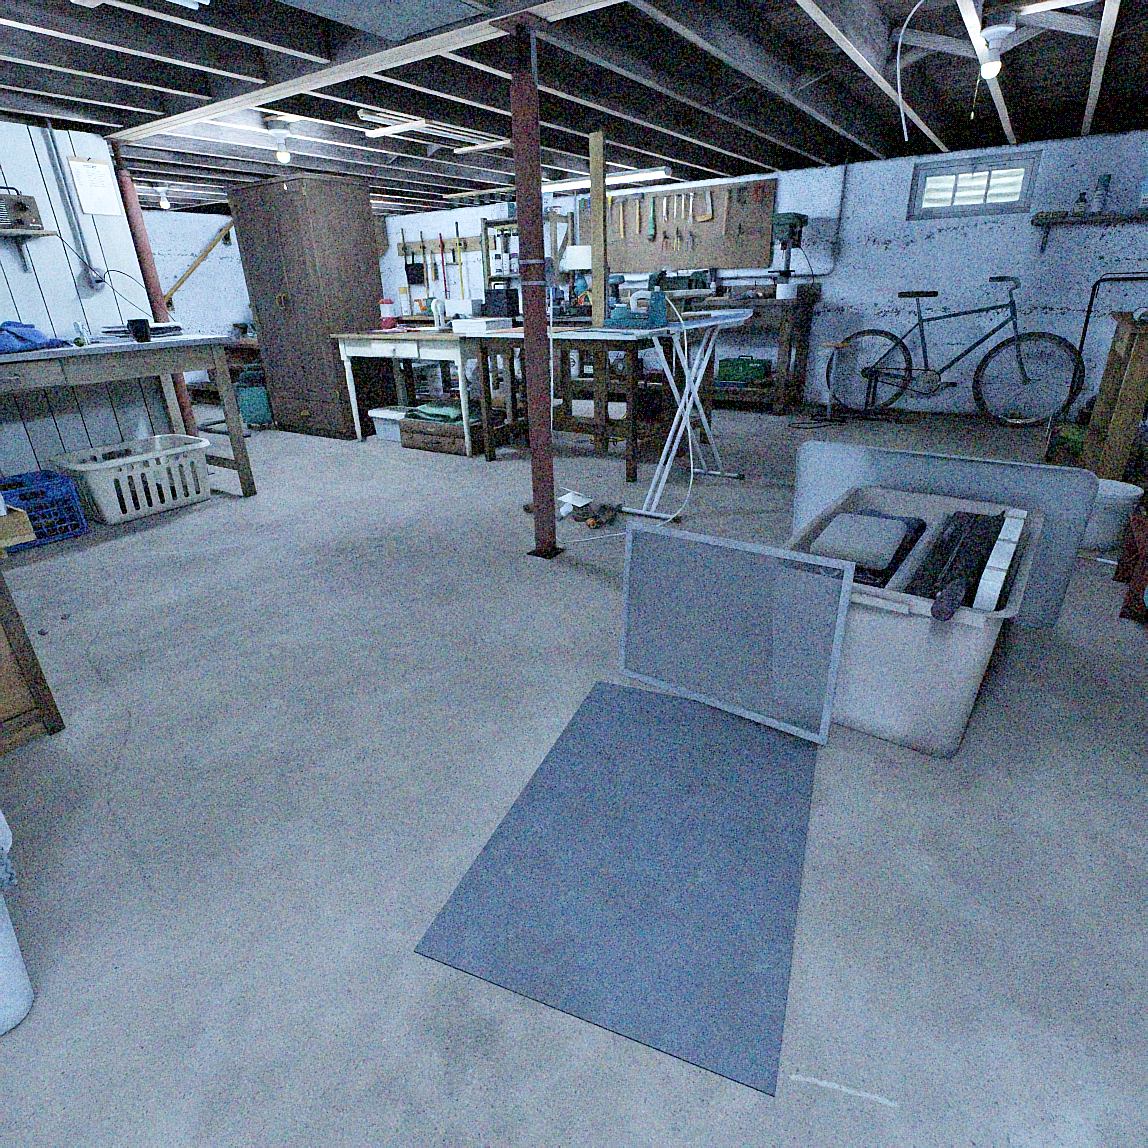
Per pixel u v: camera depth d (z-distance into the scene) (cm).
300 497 373.0
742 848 132.7
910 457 210.8
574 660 202.9
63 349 291.0
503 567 271.6
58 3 212.6
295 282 476.8
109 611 244.5
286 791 153.4
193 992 109.8
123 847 139.3
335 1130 91.2
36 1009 108.0
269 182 453.8
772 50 290.2
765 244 563.2
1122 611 216.3
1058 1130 88.7
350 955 115.1
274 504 362.1
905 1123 89.9
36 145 325.9
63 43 246.2
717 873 127.3
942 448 432.2
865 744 162.6
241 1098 95.1
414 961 113.7
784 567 157.3
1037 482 193.4
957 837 135.1
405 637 219.5
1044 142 447.9
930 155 484.0
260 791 153.7
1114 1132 88.3
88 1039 103.4
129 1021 105.8
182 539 314.5
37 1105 95.1
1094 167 439.0
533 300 240.8
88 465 317.5
